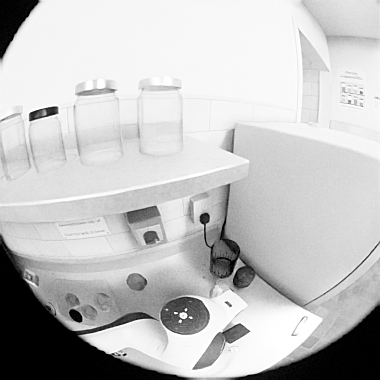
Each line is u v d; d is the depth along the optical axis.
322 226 0.232
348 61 0.920
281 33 0.523
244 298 0.295
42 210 0.060
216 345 0.052
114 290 0.250
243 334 0.133
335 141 0.232
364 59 0.700
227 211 0.554
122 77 0.268
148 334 0.058
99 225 0.307
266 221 0.384
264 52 0.490
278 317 0.186
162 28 0.272
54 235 0.202
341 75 1.084
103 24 0.180
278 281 0.330
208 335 0.067
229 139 0.500
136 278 0.294
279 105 0.630
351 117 1.119
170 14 0.263
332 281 0.162
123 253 0.372
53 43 0.109
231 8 0.345
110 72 0.247
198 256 0.491
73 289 0.146
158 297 0.282
